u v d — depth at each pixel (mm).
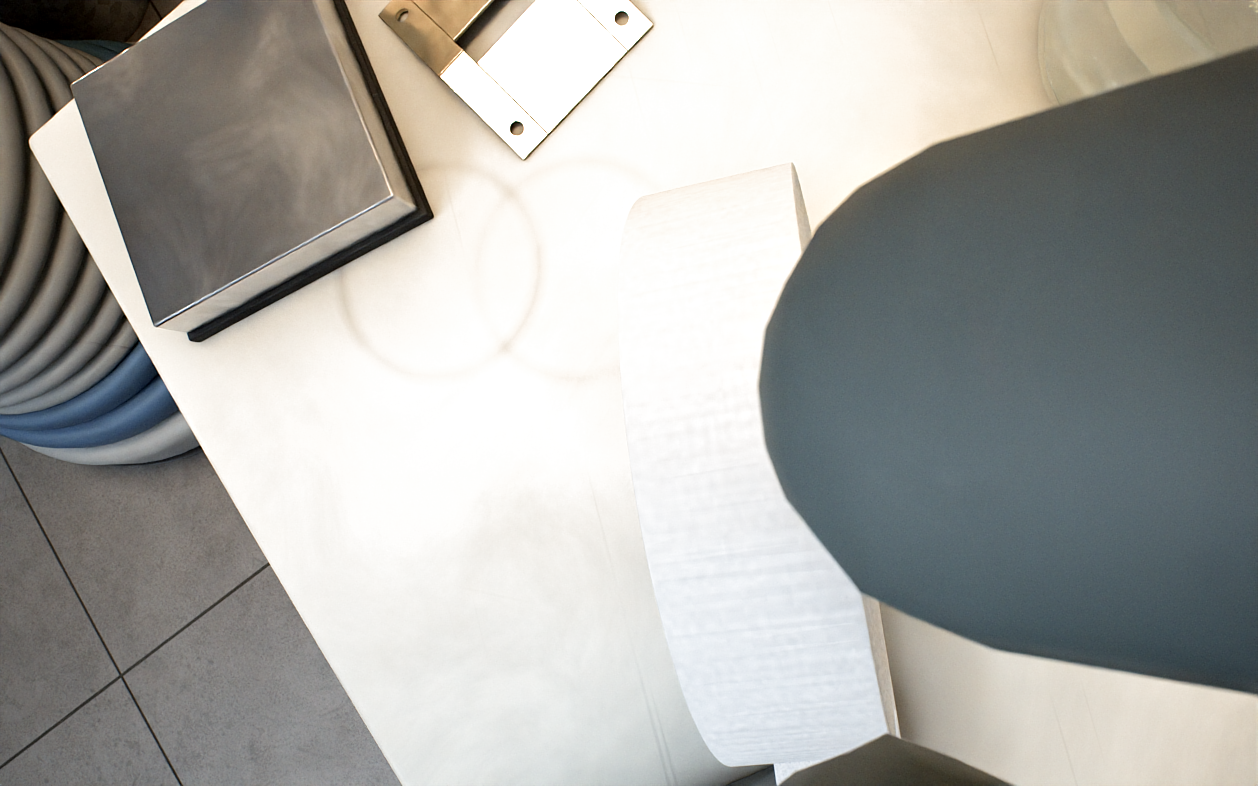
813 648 157
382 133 305
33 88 925
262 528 319
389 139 309
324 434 317
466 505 305
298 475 318
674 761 286
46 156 347
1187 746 258
